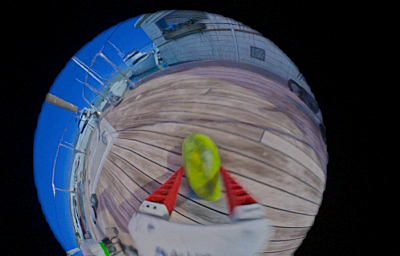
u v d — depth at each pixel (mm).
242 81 196
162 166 233
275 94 130
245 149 163
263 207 113
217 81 238
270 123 141
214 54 806
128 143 327
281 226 63
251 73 183
